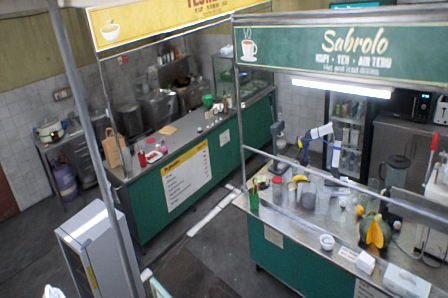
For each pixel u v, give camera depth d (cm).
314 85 178.7
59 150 483.0
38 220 432.2
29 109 439.9
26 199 460.4
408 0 297.3
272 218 228.4
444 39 121.7
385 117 329.0
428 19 123.5
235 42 208.5
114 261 253.6
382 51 140.4
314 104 445.5
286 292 275.6
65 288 319.7
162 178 338.3
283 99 485.8
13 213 450.7
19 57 418.3
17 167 442.8
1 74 406.8
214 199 409.2
